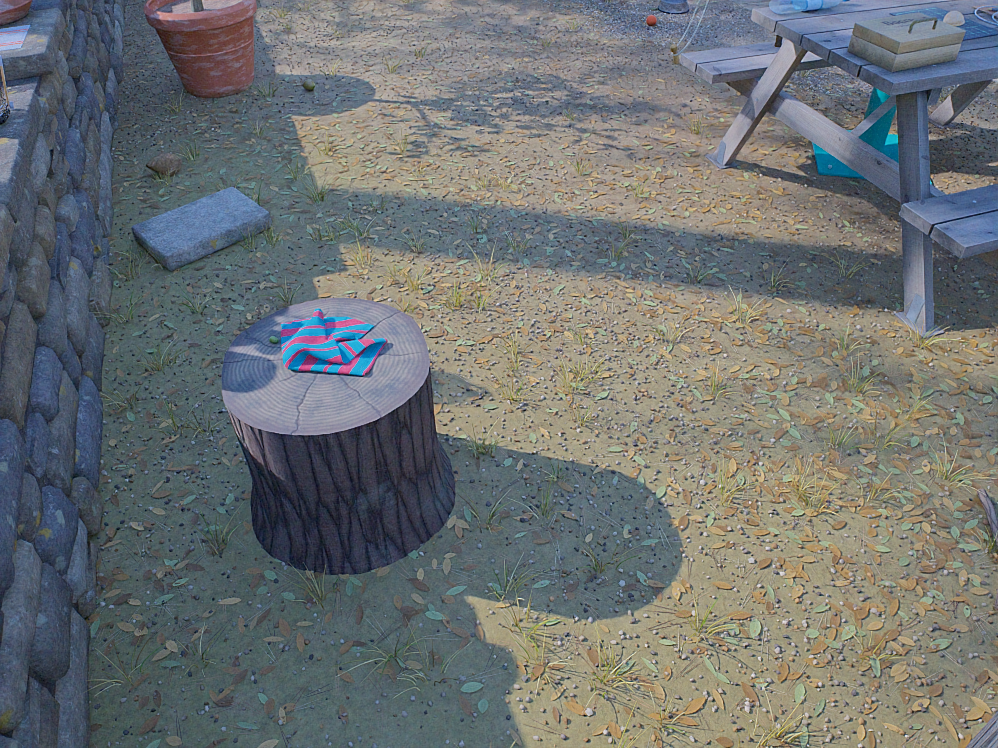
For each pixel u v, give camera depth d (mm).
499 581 1780
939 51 2263
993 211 2237
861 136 3364
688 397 2280
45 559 1594
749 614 1747
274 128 3691
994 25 2568
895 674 1635
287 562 1856
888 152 3437
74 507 1761
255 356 1745
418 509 1862
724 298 2642
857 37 2313
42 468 1678
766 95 2968
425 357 1738
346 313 1860
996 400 2262
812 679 1630
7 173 1853
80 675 1569
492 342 2475
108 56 3949
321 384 1674
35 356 1861
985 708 1575
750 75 3067
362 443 1617
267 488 1729
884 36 2222
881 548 1877
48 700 1392
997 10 2658
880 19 2326
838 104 3861
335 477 1657
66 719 1456
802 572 1829
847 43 2418
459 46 4496
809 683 1625
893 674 1636
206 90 3931
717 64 3084
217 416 2237
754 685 1624
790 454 2111
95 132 3143
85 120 2959
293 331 1803
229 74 3903
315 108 3857
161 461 2102
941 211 2223
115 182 3309
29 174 2081
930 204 2253
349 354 1724
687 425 2196
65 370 2066
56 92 2602
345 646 1698
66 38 2989
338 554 1815
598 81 4077
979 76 2277
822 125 2774
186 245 2788
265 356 1744
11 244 1809
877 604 1761
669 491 2019
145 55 4469
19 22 2736
